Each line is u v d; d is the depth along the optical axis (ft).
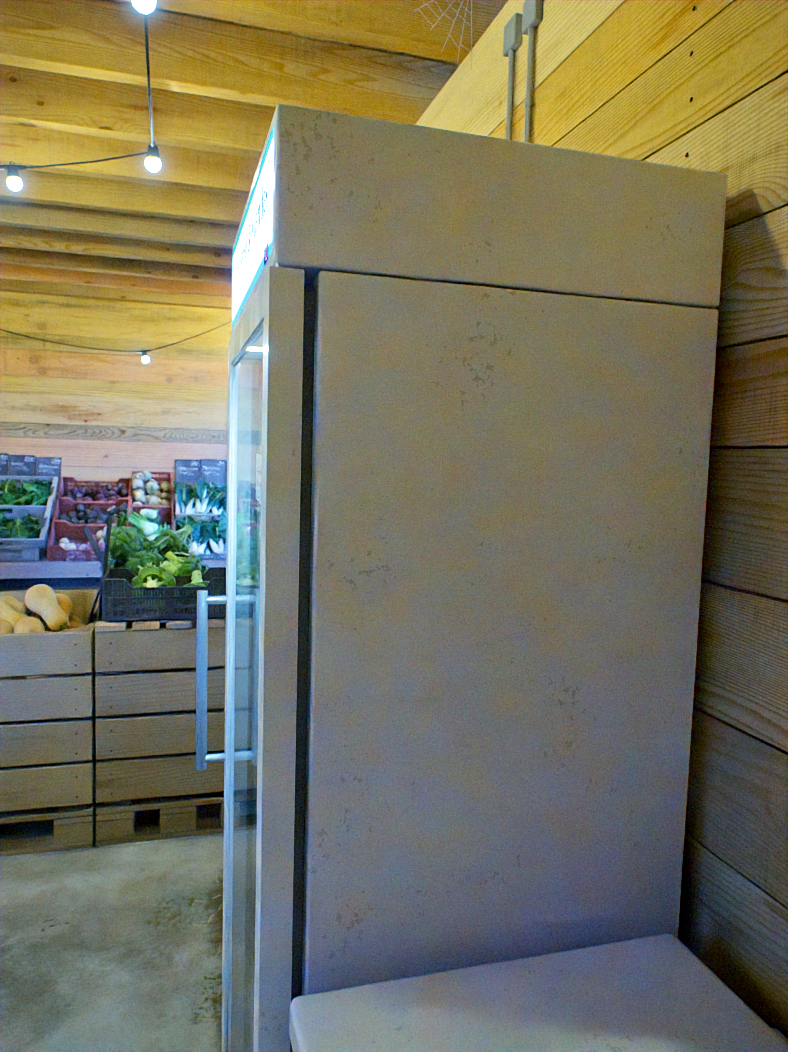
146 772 10.009
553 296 3.453
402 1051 2.979
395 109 8.508
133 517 17.508
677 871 3.944
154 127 9.252
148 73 6.339
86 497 18.630
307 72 8.209
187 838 10.203
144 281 17.974
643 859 3.878
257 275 3.667
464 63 7.231
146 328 19.814
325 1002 3.233
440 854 3.555
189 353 20.166
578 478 3.574
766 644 3.559
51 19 7.492
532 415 3.478
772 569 3.531
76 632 9.616
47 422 19.369
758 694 3.606
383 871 3.483
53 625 11.446
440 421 3.358
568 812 3.728
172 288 18.161
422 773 3.492
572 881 3.771
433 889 3.562
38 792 9.657
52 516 18.223
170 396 20.136
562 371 3.500
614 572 3.675
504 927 3.688
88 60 7.615
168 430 20.200
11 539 16.331
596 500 3.611
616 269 3.528
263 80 8.092
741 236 3.723
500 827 3.631
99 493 18.947
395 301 3.252
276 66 8.116
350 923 3.461
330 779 3.371
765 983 3.559
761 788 3.587
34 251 15.895
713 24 3.918
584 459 3.573
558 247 3.437
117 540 11.376
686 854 4.104
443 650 3.464
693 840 4.053
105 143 10.511
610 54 4.843
